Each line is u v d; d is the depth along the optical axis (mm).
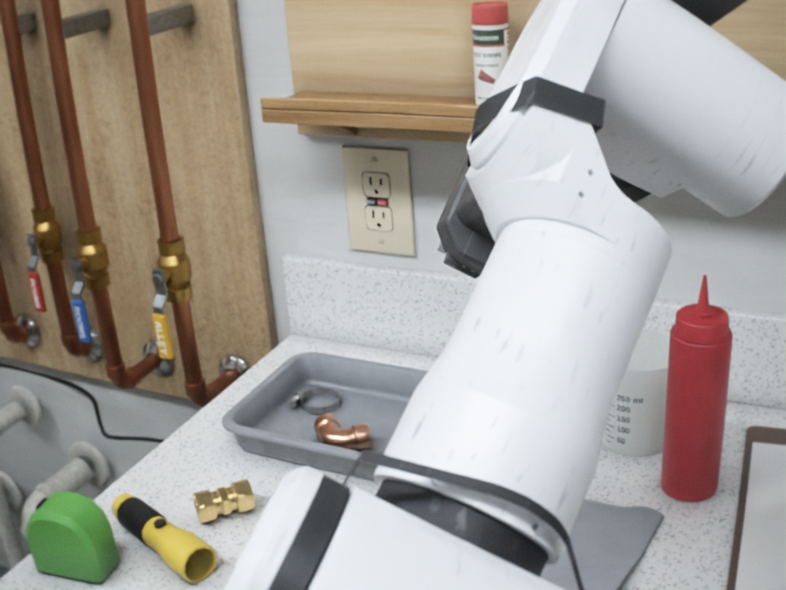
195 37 1117
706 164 404
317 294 1184
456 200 580
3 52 1264
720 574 762
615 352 352
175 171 1206
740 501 841
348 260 1166
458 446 326
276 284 1229
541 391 334
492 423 328
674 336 810
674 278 995
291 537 275
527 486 322
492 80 927
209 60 1121
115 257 1311
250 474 950
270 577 268
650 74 388
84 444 1493
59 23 1087
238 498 877
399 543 287
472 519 319
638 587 759
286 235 1192
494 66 922
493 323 351
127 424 1465
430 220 1096
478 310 360
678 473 846
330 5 1031
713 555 784
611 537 816
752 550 778
